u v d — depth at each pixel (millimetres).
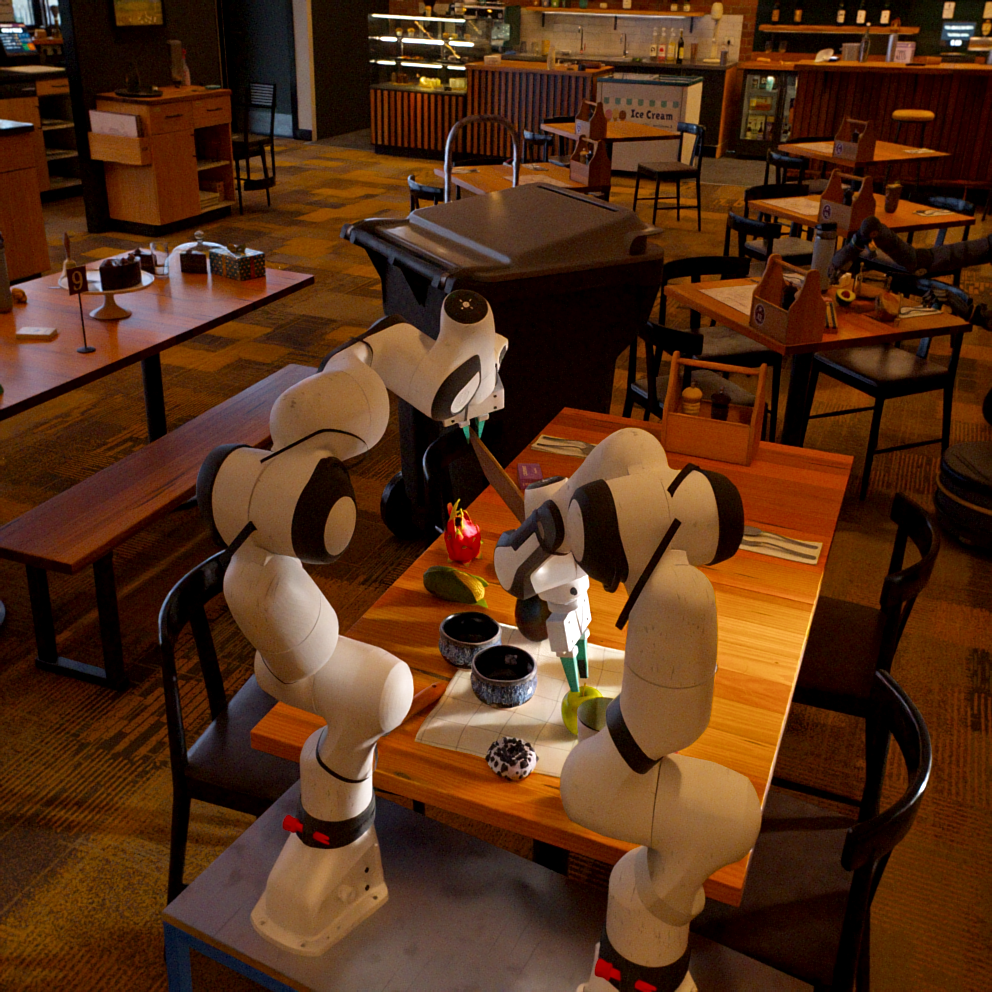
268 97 13506
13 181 6821
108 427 5176
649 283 3610
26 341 3718
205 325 3986
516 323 3446
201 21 9419
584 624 1868
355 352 1586
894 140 10239
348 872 1672
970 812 2969
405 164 12154
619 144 11609
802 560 2484
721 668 2095
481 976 1606
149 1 8799
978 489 4183
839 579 4069
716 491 1308
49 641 3390
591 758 1387
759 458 3010
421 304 3661
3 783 2965
